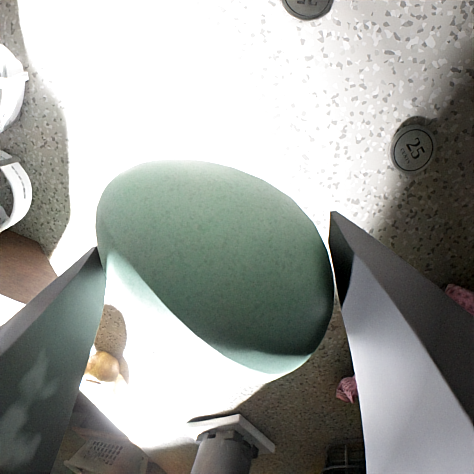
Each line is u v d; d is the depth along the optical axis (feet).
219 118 0.399
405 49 0.174
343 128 0.286
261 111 0.353
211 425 0.820
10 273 0.725
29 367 0.228
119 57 0.428
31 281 0.730
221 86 0.368
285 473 0.791
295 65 0.285
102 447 5.270
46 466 0.241
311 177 0.355
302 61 0.275
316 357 0.503
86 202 0.653
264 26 0.279
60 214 0.717
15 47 0.512
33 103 0.574
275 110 0.339
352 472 0.580
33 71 0.527
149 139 0.490
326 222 0.372
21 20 0.468
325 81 0.270
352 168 0.304
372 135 0.261
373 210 0.308
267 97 0.336
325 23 0.226
